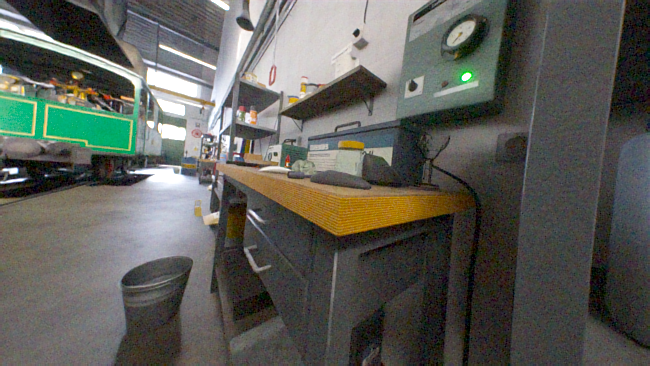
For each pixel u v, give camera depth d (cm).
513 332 16.6
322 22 133.3
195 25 861.5
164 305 91.7
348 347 25.9
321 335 24.3
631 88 31.6
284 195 28.3
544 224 15.6
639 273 19.0
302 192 23.7
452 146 59.7
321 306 24.7
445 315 53.4
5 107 340.5
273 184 32.6
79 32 507.8
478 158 54.3
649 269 18.4
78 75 456.4
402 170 51.1
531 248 16.1
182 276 96.3
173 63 1060.2
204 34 907.2
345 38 109.9
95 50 535.4
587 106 14.5
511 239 48.0
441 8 54.5
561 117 15.4
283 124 180.7
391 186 40.7
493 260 50.4
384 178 40.3
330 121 115.7
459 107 48.7
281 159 111.9
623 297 20.1
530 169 16.4
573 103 15.0
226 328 75.3
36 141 359.6
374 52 90.3
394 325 71.5
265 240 45.1
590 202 14.1
